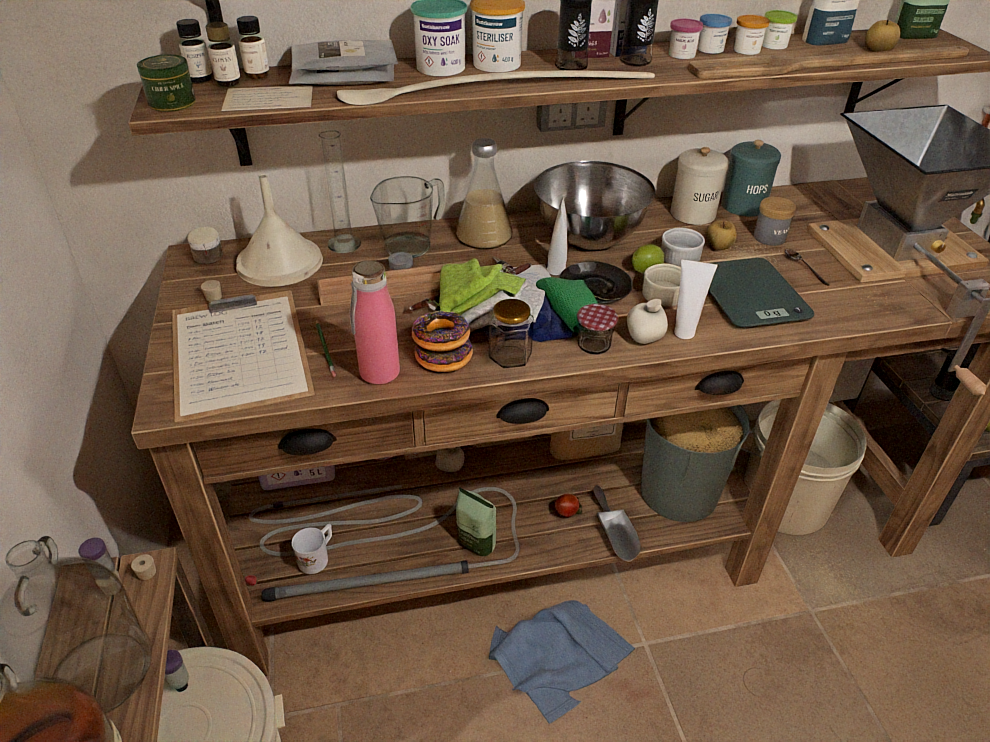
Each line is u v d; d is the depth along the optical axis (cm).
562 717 177.0
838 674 185.6
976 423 179.4
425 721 176.1
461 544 186.8
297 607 174.1
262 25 147.5
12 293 135.8
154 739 116.6
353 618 196.0
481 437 149.9
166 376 136.9
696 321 143.9
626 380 142.4
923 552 213.1
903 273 162.4
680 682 183.7
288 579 179.7
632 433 217.4
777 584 204.7
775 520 187.4
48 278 153.0
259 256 158.4
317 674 184.5
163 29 144.4
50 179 157.3
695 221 178.8
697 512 190.9
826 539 216.2
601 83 145.9
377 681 183.3
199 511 144.4
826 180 198.2
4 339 130.4
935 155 167.5
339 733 174.1
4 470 124.3
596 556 185.4
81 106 149.8
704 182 172.5
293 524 191.9
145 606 133.3
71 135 152.8
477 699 180.1
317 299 155.3
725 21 156.3
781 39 160.3
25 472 131.7
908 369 226.1
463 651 189.3
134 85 149.4
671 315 152.2
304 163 166.3
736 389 152.8
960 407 179.8
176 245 170.6
